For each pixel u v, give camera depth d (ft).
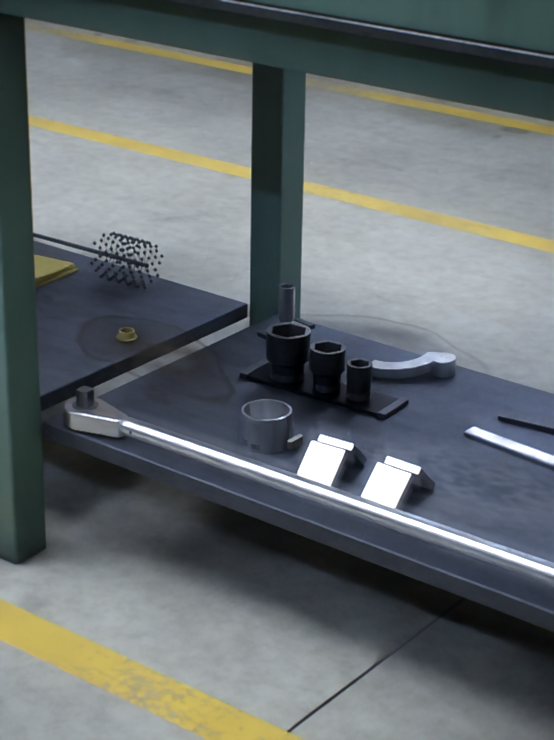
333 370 7.754
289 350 7.821
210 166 13.354
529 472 7.158
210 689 6.783
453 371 8.049
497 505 6.883
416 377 8.049
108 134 14.142
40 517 7.694
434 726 6.580
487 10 5.227
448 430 7.521
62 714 6.611
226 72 16.195
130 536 7.912
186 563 7.693
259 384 7.943
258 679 6.854
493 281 11.104
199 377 8.005
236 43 6.011
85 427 7.398
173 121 14.559
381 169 13.368
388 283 11.037
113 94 15.362
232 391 7.865
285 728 6.552
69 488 8.341
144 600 7.394
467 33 5.295
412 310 10.605
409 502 6.893
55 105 14.976
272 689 6.791
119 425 7.327
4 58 6.799
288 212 8.633
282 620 7.265
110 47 17.070
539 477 7.117
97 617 7.261
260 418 7.434
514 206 12.564
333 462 6.993
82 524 8.009
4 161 6.945
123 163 13.396
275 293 8.764
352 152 13.789
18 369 7.328
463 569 6.408
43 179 12.974
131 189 12.782
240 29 5.981
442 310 10.614
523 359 9.920
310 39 5.810
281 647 7.072
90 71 16.138
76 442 7.443
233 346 8.357
